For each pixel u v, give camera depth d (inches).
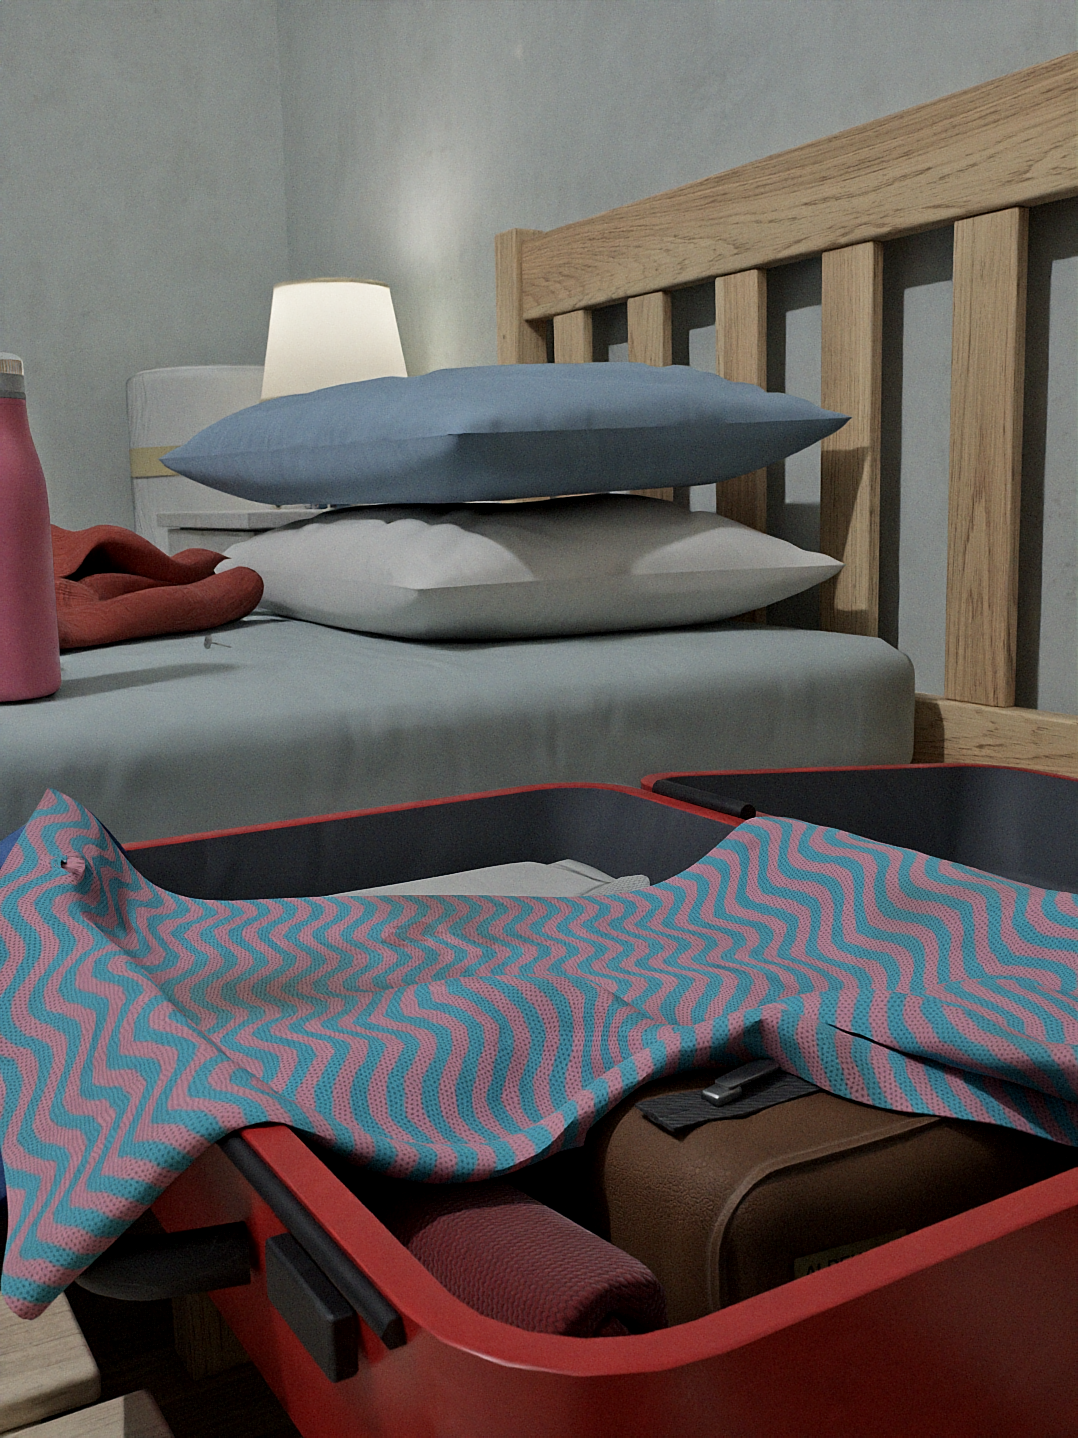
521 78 74.62
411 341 89.10
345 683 38.93
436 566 43.92
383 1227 13.26
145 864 27.93
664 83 63.95
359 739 37.84
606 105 68.08
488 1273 15.12
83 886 23.72
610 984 23.32
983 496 47.61
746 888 27.24
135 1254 15.63
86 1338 38.17
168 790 35.35
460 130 80.94
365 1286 12.45
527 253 71.47
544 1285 14.65
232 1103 15.53
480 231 80.03
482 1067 20.33
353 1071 19.61
